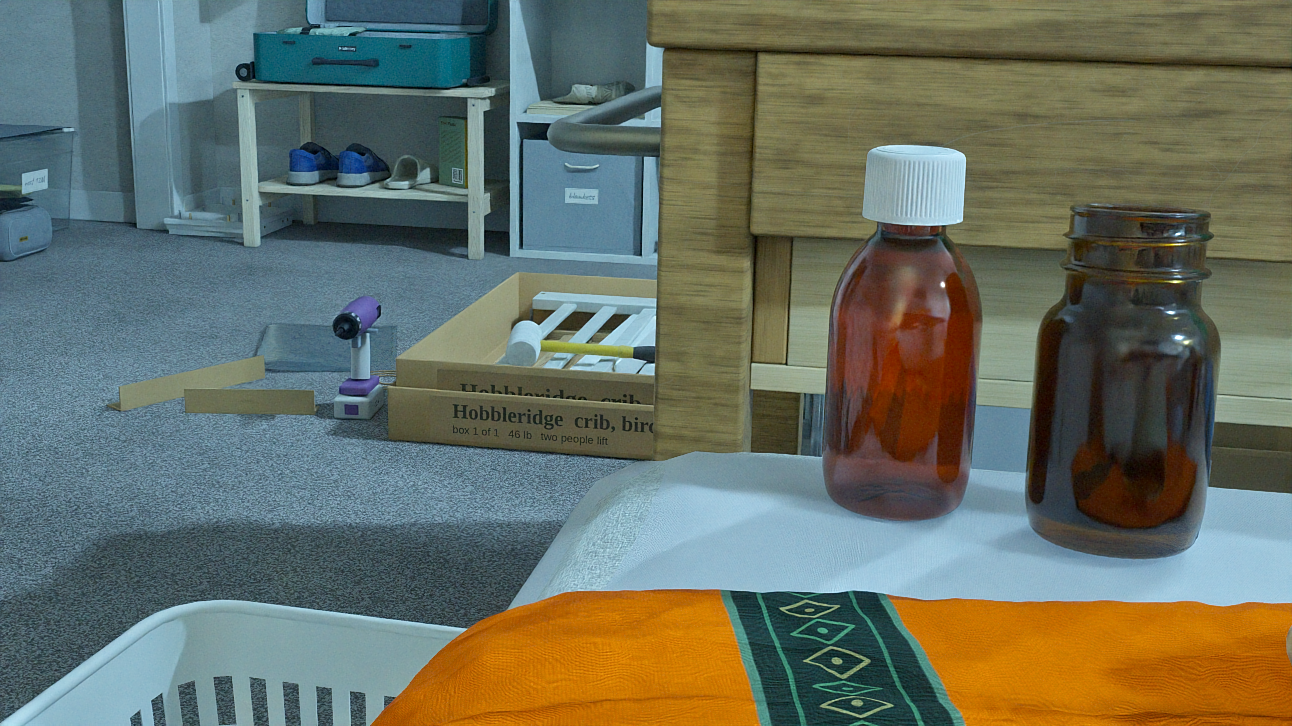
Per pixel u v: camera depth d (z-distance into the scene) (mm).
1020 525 419
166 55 4139
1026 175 576
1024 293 612
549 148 3908
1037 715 295
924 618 342
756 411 1008
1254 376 603
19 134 3994
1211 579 384
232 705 1500
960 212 407
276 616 1157
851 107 582
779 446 1011
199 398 2487
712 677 307
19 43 4312
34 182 4037
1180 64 557
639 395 2292
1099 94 564
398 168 4127
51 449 2288
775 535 407
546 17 4131
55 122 4351
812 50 577
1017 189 577
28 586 1778
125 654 1100
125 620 1691
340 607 1739
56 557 1868
